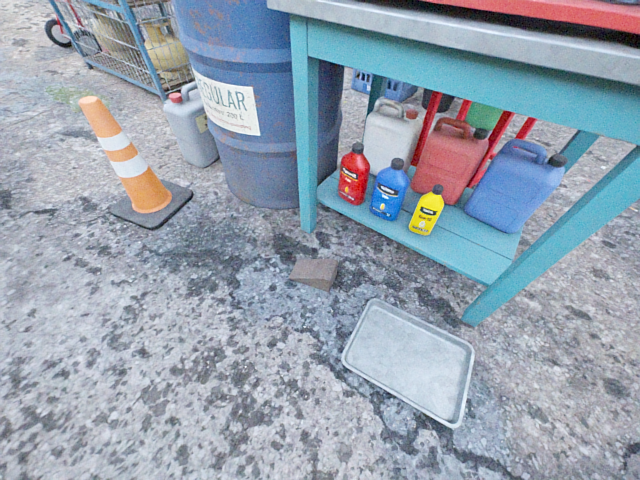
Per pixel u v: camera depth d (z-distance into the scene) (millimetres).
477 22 429
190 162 1412
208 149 1367
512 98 463
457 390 778
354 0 513
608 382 807
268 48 746
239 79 811
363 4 494
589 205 495
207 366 810
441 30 434
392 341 865
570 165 855
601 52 356
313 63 661
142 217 1152
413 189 1059
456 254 880
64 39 2408
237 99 861
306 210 1043
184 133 1257
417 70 519
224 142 1021
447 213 997
